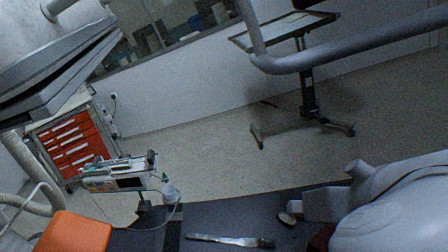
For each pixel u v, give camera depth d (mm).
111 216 1642
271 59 308
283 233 261
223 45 1508
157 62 1993
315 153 741
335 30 799
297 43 804
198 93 1844
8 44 162
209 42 1584
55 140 2168
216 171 1302
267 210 330
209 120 1856
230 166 1235
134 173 574
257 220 332
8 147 941
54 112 170
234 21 1370
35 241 1739
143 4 1853
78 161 2151
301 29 675
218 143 1520
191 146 1748
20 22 168
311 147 788
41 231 1949
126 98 2389
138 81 2212
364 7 605
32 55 162
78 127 2058
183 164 1630
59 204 1027
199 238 407
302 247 211
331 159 634
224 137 1520
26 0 183
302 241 218
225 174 1215
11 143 930
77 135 2110
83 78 224
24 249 1042
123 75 2290
